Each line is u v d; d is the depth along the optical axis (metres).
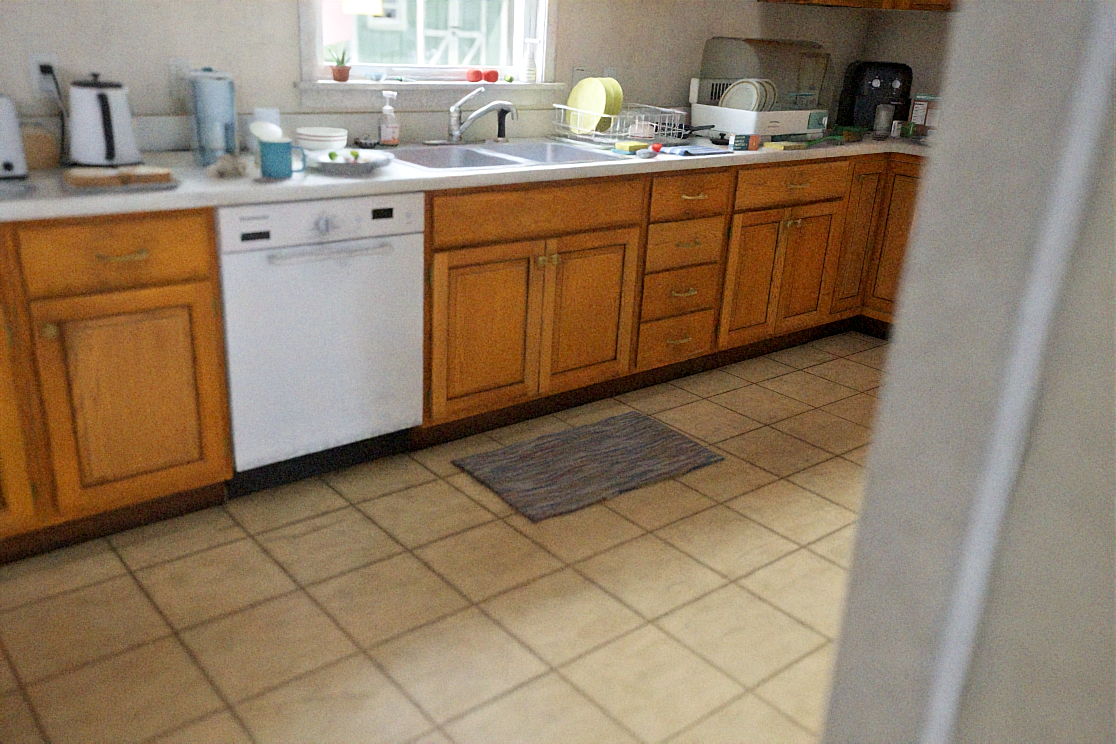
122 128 2.397
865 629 1.210
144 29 2.727
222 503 2.732
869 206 4.297
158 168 2.342
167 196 2.272
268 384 2.614
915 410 1.098
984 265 1.005
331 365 2.724
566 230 3.142
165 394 2.432
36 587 2.320
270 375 2.610
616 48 3.860
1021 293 0.987
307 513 2.714
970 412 1.047
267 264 2.506
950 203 1.021
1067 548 1.067
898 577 1.158
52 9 2.572
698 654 2.210
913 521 1.127
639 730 1.965
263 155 2.506
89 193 2.192
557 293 3.209
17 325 2.184
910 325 1.082
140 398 2.394
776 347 4.290
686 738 1.951
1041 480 1.074
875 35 4.875
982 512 1.077
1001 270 0.993
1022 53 0.939
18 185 2.186
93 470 2.375
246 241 2.446
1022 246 0.972
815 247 4.088
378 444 3.014
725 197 3.604
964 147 0.999
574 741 1.925
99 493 2.401
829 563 2.620
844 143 4.090
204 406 2.508
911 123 4.399
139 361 2.364
